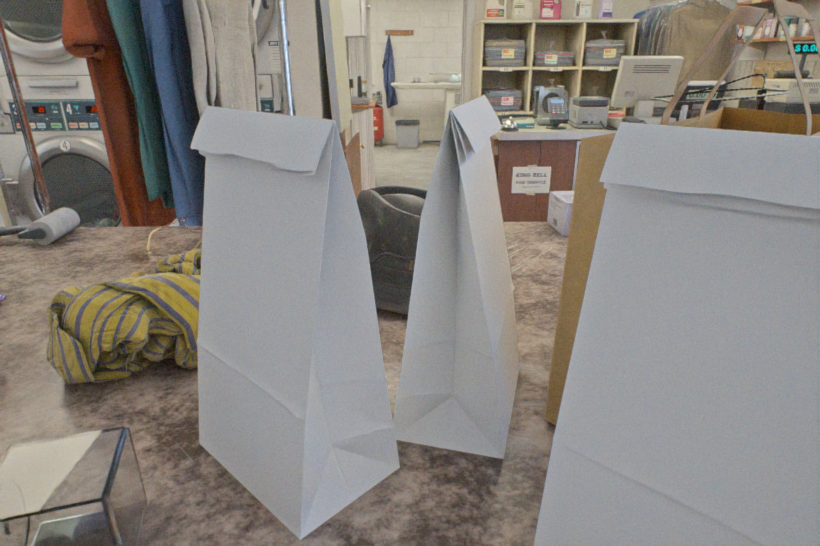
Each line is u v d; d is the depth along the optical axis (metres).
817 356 0.257
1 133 2.814
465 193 0.409
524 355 0.655
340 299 0.403
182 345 0.598
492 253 0.492
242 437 0.446
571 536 0.356
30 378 0.613
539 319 0.744
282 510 0.417
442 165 0.418
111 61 1.198
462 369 0.491
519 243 1.046
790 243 0.260
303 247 0.362
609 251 0.319
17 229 1.079
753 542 0.283
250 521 0.423
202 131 0.424
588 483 0.341
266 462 0.424
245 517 0.426
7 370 0.629
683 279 0.294
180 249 1.024
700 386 0.292
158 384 0.601
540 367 0.629
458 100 7.523
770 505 0.276
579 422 0.341
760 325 0.271
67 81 2.681
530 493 0.448
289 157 0.345
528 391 0.584
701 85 2.663
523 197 2.747
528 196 2.746
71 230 1.125
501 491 0.450
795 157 0.251
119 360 0.600
